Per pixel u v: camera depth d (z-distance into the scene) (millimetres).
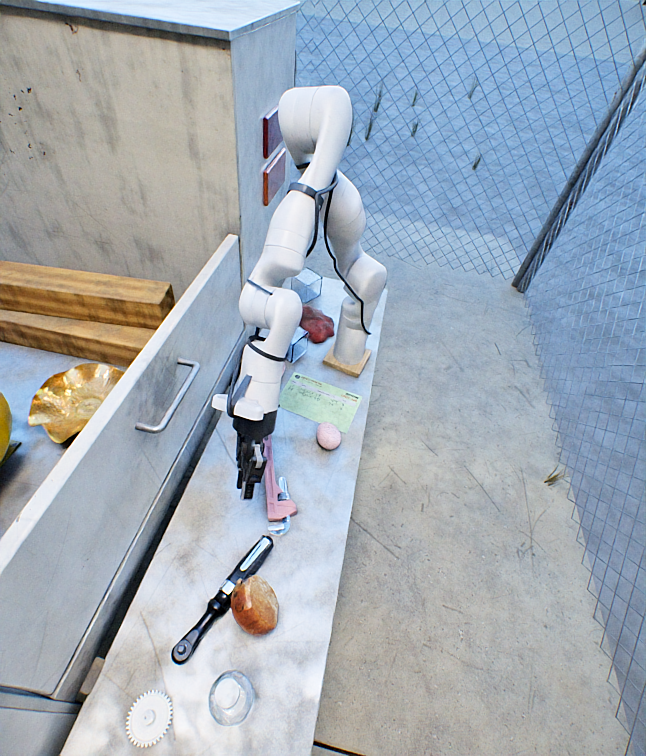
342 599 1306
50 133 878
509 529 1518
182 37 702
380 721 1111
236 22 720
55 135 879
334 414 1102
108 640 1176
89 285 972
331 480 970
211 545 844
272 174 1062
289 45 1002
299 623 764
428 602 1324
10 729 512
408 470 1647
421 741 1091
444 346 2177
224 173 860
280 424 1065
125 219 997
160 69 744
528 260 2480
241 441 712
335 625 1255
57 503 513
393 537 1457
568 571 1433
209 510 893
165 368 731
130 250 1064
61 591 564
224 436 1024
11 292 967
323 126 607
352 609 1289
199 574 805
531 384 2044
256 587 734
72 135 871
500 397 1965
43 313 1009
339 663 1191
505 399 1959
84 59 759
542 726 1137
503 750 1094
